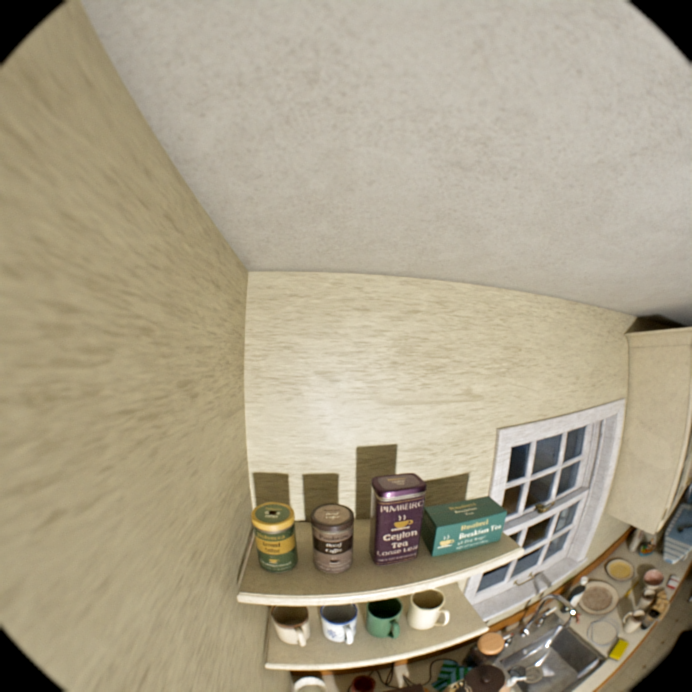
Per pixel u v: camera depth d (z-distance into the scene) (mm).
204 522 246
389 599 422
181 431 230
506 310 592
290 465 505
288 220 312
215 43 68
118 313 137
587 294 541
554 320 619
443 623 340
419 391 549
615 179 133
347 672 456
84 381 103
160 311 196
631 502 530
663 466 425
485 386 573
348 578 323
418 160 194
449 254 414
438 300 565
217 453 328
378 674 446
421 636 336
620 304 579
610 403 642
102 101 61
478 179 208
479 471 564
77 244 88
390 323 547
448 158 186
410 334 552
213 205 257
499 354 583
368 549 403
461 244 369
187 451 238
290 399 512
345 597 283
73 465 83
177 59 70
